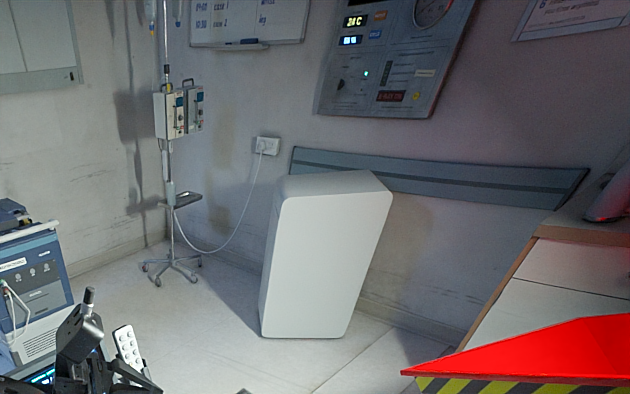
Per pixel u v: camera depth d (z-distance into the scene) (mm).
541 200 1897
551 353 1300
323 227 2086
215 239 3459
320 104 2322
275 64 2455
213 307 2938
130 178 3355
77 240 3301
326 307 2402
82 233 3300
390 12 1966
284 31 2341
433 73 1940
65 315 2263
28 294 2046
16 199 2837
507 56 1809
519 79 1811
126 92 3005
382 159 2240
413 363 2342
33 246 1938
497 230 2057
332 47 2174
